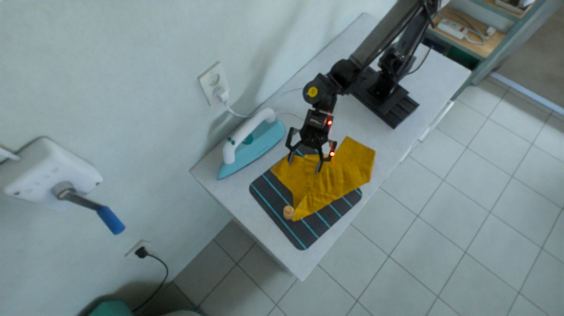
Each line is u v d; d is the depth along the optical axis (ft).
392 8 2.098
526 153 5.863
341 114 3.303
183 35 1.903
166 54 1.895
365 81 3.306
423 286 4.879
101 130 1.880
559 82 6.586
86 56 1.510
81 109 1.678
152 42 1.758
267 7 2.375
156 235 3.453
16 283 2.165
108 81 1.697
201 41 2.057
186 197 3.427
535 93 6.475
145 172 2.517
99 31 1.481
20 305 2.358
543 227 5.238
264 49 2.726
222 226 5.285
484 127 6.141
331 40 3.777
